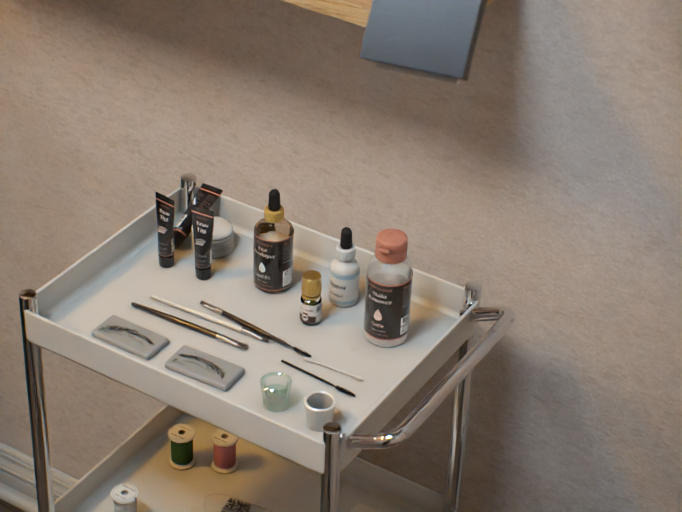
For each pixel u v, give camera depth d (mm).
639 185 1787
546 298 1931
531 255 1913
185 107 2100
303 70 1966
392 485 2115
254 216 2018
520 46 1785
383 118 1935
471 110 1861
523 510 2117
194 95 2082
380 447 1655
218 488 2129
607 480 2015
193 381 1799
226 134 2084
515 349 1995
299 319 1898
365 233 2037
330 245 1972
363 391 1796
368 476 2131
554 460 2047
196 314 1892
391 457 2203
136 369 1769
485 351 1770
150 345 1835
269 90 2010
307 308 1873
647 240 1816
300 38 1945
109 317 1874
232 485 2134
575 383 1969
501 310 1834
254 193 2107
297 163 2042
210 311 1904
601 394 1956
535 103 1810
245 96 2036
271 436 1702
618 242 1838
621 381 1930
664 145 1747
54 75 2203
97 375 2463
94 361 1802
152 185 2202
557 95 1789
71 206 2312
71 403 2532
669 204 1778
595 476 2023
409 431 1657
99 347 1786
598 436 1989
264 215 1895
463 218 1941
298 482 2144
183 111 2105
